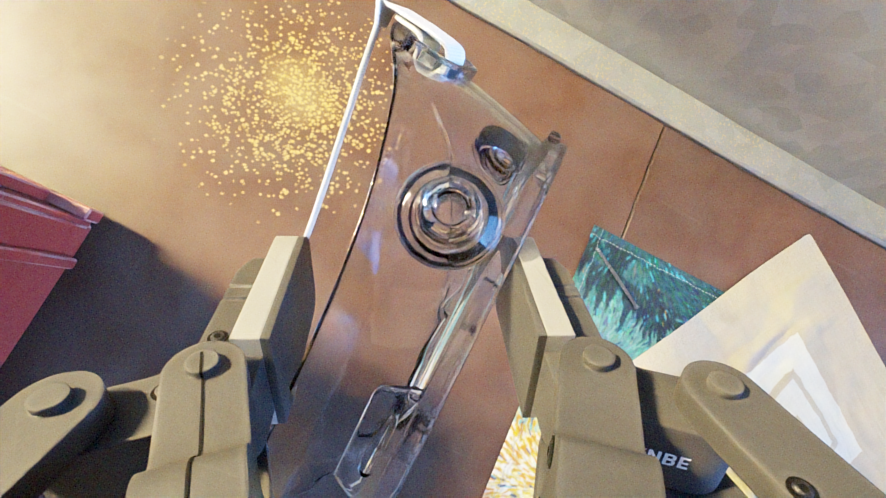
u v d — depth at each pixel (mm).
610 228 333
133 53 285
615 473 55
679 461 75
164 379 70
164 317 270
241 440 62
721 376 74
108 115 278
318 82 305
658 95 350
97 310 264
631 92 346
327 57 308
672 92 353
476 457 295
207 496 50
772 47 290
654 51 333
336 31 312
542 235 322
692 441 73
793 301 354
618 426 67
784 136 355
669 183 347
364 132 307
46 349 257
